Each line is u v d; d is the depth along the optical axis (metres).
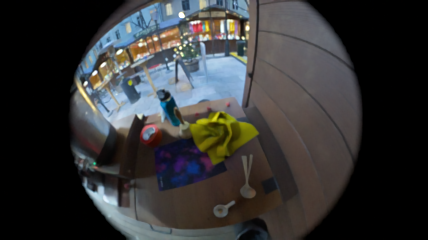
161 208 0.227
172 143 0.419
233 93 2.215
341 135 0.092
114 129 0.316
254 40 0.340
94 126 0.176
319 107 0.158
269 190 0.259
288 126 0.303
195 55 2.829
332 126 0.120
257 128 0.445
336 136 0.106
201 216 0.221
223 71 3.107
